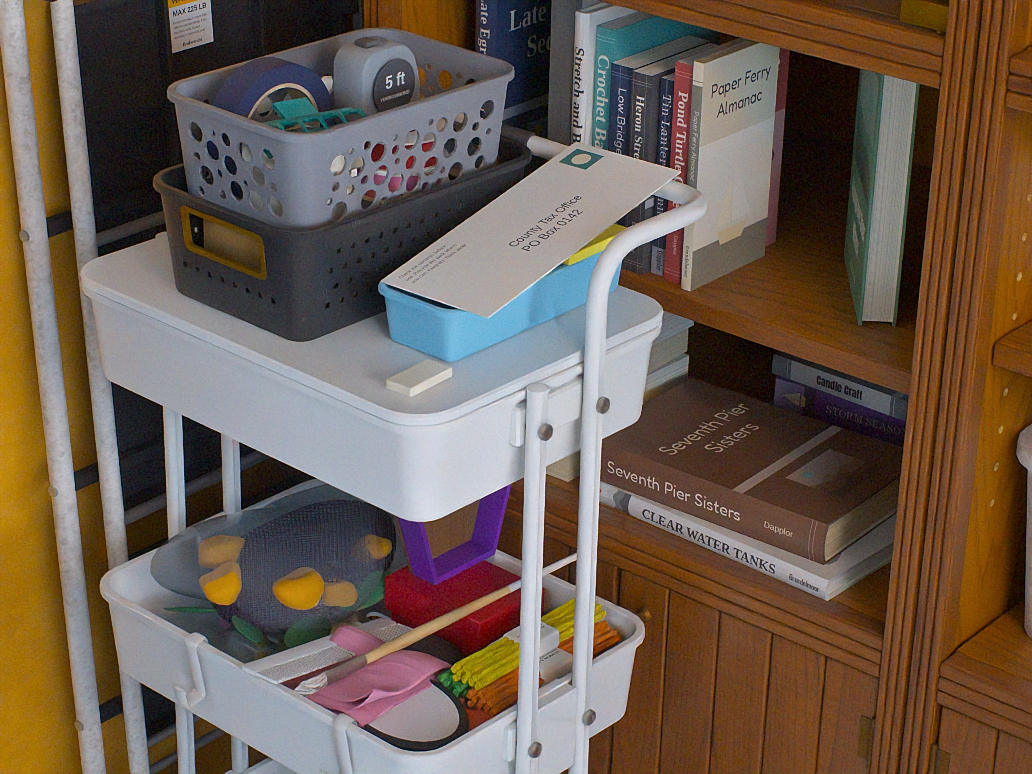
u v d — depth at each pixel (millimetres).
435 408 1740
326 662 1979
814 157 2320
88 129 2107
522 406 1801
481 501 2141
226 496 2191
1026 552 1928
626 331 1873
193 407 1914
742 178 2030
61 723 2345
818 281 2046
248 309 1854
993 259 1778
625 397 1912
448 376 1784
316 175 1786
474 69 1949
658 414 2173
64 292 2181
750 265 2073
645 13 2043
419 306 1795
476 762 1909
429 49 1978
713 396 2209
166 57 2144
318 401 1798
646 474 2096
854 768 2016
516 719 1929
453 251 1849
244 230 1815
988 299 1791
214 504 2422
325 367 1797
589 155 1951
